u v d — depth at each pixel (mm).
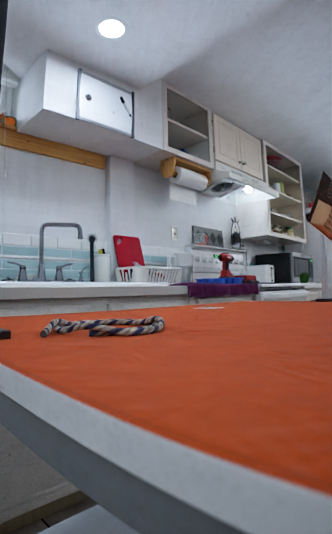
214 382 242
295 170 3630
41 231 1725
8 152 1699
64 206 1932
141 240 2338
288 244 3665
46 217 1849
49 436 253
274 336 455
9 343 423
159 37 1480
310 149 3198
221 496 126
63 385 237
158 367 295
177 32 1447
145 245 2361
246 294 2048
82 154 2006
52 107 1533
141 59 1646
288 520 106
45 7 1261
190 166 2314
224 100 2341
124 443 170
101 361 322
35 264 1781
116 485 191
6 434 1051
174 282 2106
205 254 2715
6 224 1685
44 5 1250
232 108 2455
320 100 2281
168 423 167
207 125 2418
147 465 157
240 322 656
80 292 1259
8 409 318
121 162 2180
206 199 2875
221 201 3025
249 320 688
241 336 469
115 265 2110
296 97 2262
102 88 1737
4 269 1659
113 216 2117
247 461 124
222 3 1269
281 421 162
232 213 3144
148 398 209
